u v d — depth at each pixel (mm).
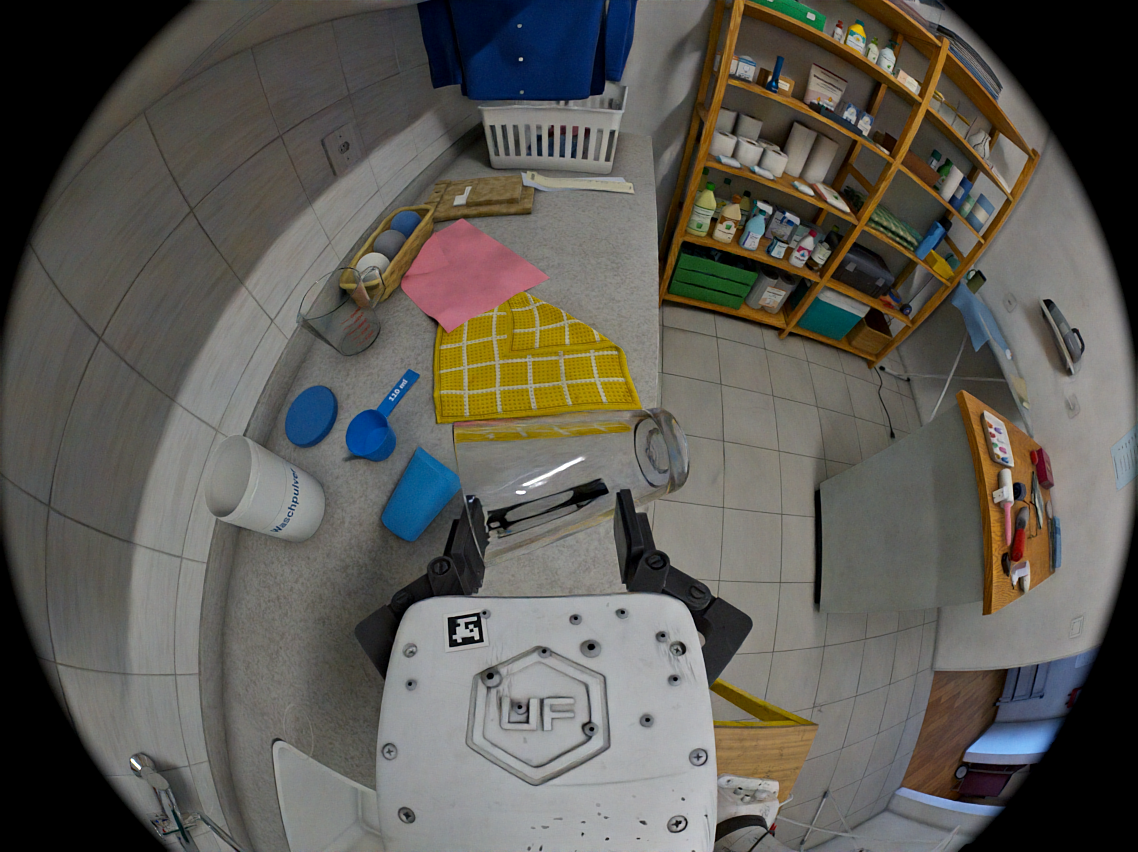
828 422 1496
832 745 829
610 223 651
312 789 266
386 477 424
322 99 293
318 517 386
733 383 1563
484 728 69
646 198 709
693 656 85
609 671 83
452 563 135
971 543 447
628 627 95
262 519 289
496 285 548
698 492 1346
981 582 369
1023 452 466
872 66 300
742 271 1405
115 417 148
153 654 150
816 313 1488
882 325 1502
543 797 51
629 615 98
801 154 897
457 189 693
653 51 750
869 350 1569
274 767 219
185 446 275
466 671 83
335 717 285
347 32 220
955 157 460
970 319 844
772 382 1577
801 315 1501
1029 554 316
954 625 860
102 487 126
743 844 183
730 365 1606
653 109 1015
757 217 1143
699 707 71
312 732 267
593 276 577
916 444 749
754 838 187
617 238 628
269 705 270
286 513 323
